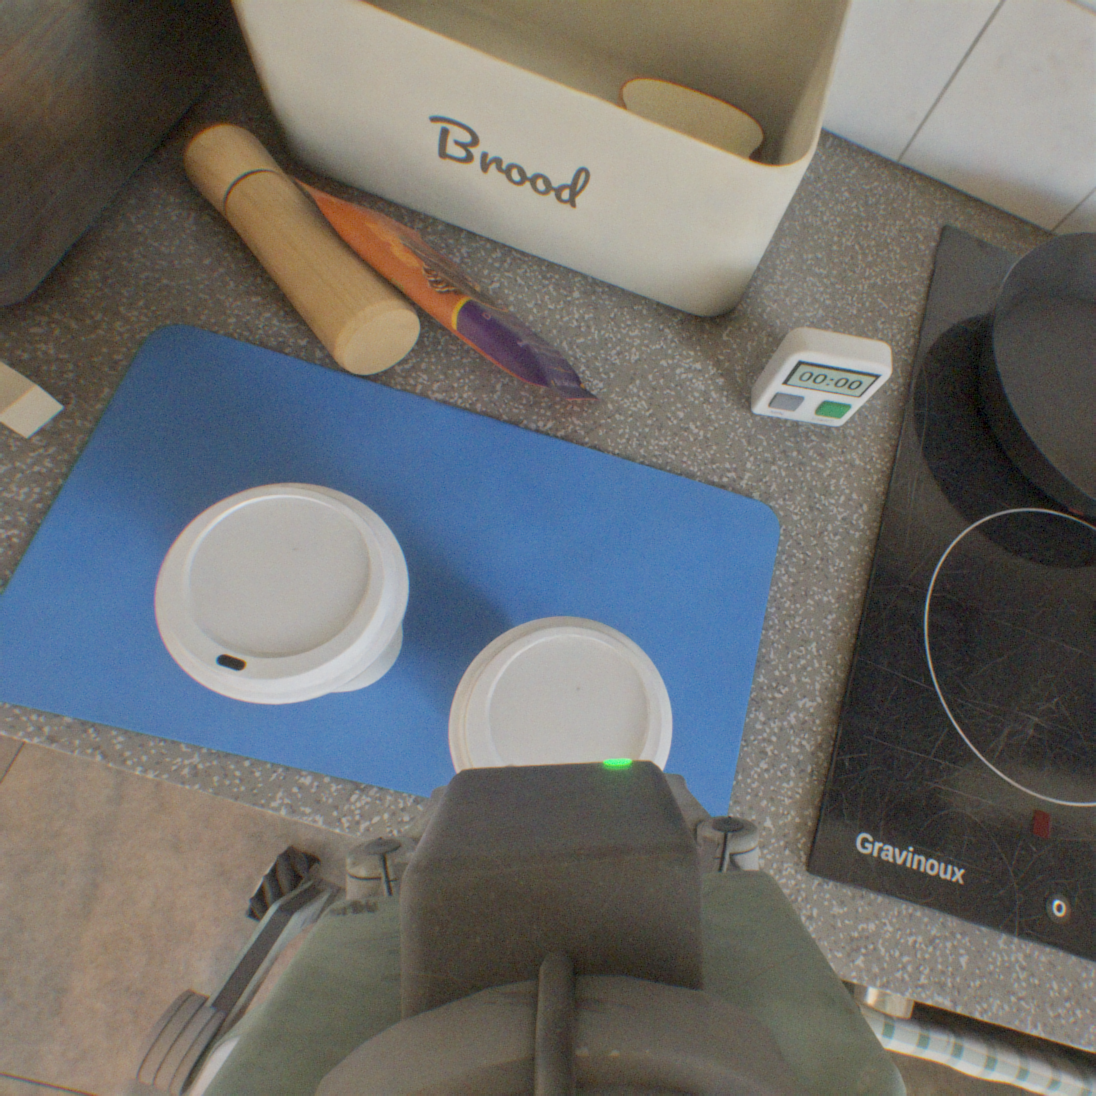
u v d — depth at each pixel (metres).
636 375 0.481
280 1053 0.074
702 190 0.400
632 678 0.292
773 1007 0.080
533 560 0.428
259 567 0.272
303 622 0.270
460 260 0.476
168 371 0.411
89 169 0.397
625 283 0.488
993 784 0.450
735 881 0.111
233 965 0.848
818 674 0.451
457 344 0.459
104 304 0.416
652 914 0.073
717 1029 0.070
